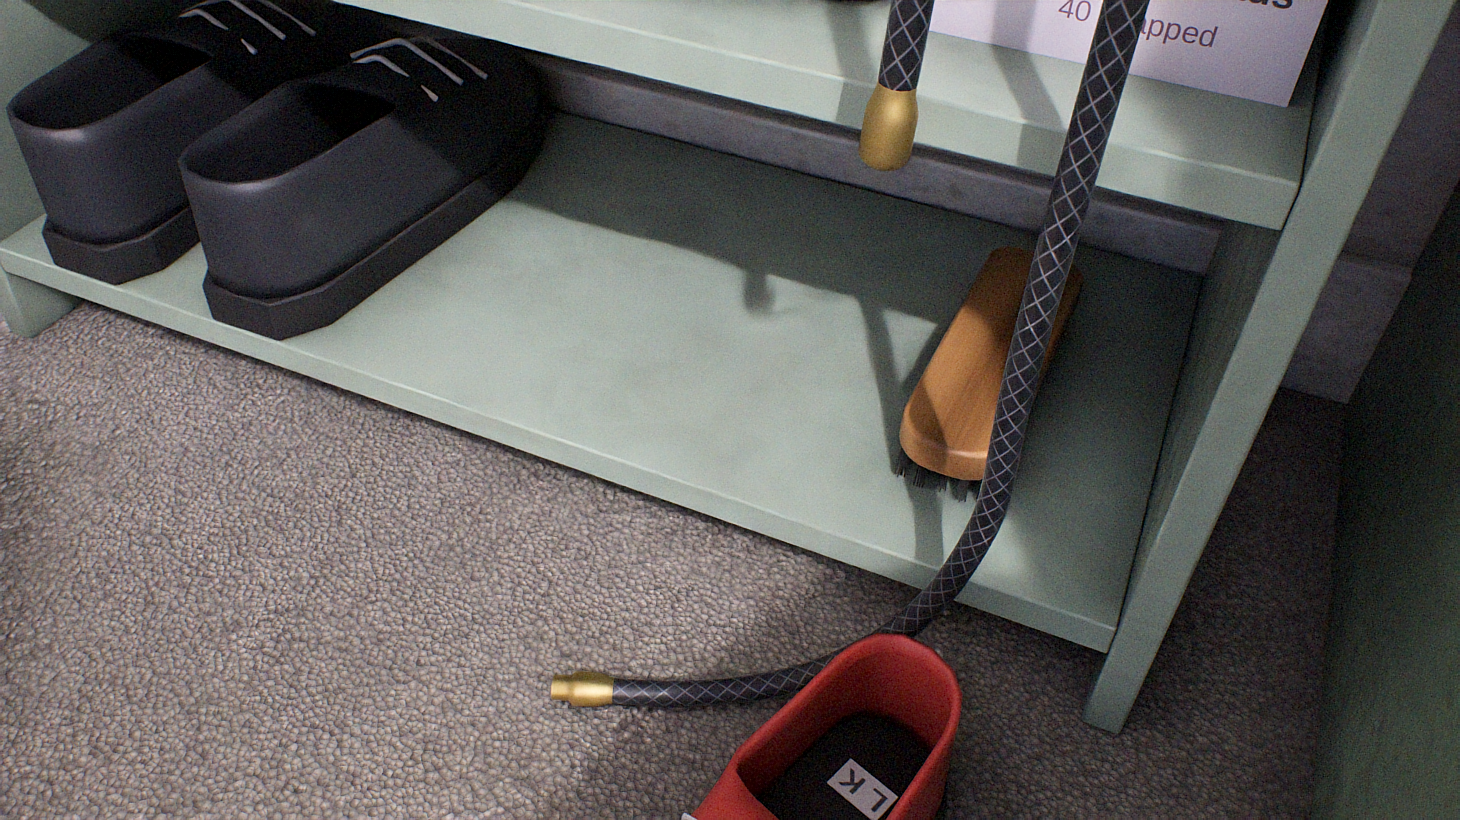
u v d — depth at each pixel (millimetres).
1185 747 557
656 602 608
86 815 515
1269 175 372
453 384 621
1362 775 480
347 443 683
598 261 702
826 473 583
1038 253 381
